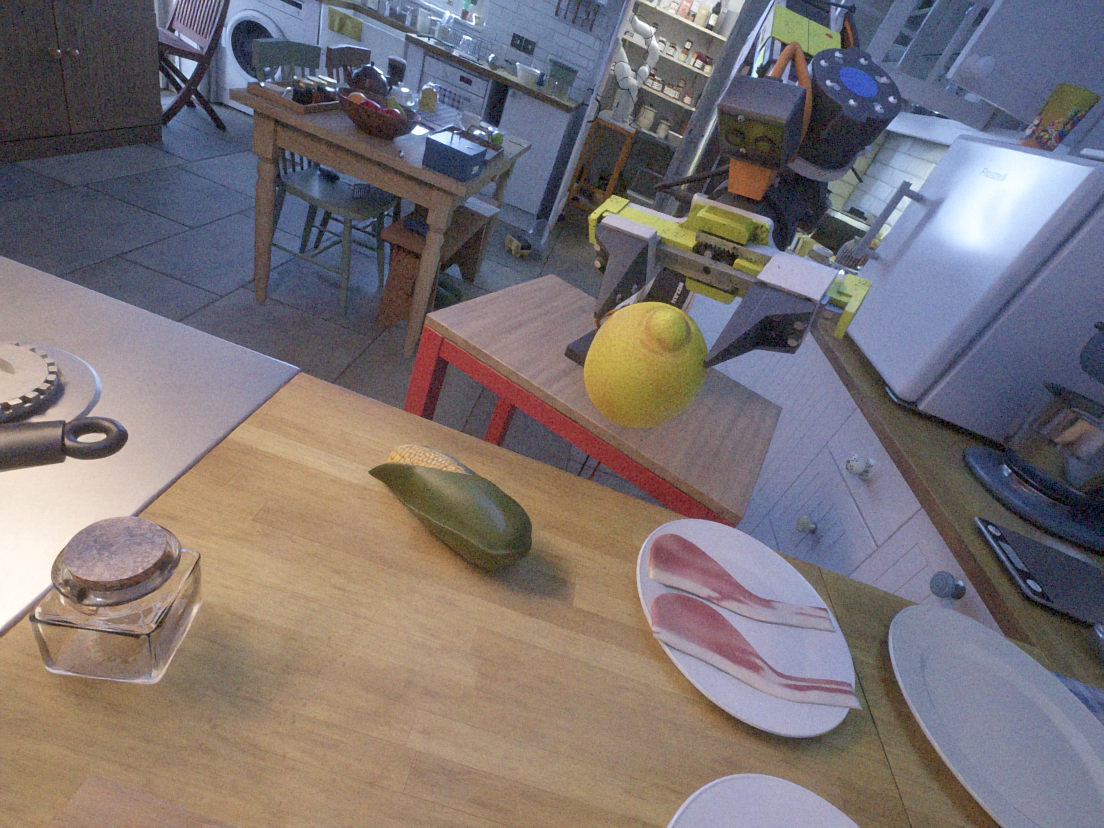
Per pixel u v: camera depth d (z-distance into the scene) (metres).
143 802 0.247
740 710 0.396
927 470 0.921
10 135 2.273
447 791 0.307
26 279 0.520
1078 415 0.835
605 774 0.345
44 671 0.284
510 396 0.685
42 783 0.252
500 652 0.384
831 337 1.374
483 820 0.302
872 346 1.234
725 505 0.600
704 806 0.333
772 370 1.619
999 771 0.450
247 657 0.324
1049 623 0.677
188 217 2.503
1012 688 0.539
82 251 2.031
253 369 0.535
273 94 1.745
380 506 0.447
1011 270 0.939
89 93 2.536
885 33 1.533
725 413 0.780
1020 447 0.912
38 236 2.008
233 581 0.356
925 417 1.141
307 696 0.319
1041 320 0.975
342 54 2.334
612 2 3.753
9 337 0.459
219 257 2.334
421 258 2.003
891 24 1.521
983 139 1.135
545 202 4.390
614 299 0.347
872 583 0.933
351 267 2.689
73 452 0.246
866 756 0.426
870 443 1.071
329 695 0.323
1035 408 0.901
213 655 0.318
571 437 0.664
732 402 0.818
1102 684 0.616
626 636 0.433
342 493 0.443
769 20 0.507
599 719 0.372
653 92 5.211
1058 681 0.551
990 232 1.013
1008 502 0.901
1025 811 0.428
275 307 2.193
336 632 0.354
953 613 0.579
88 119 2.579
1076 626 0.695
